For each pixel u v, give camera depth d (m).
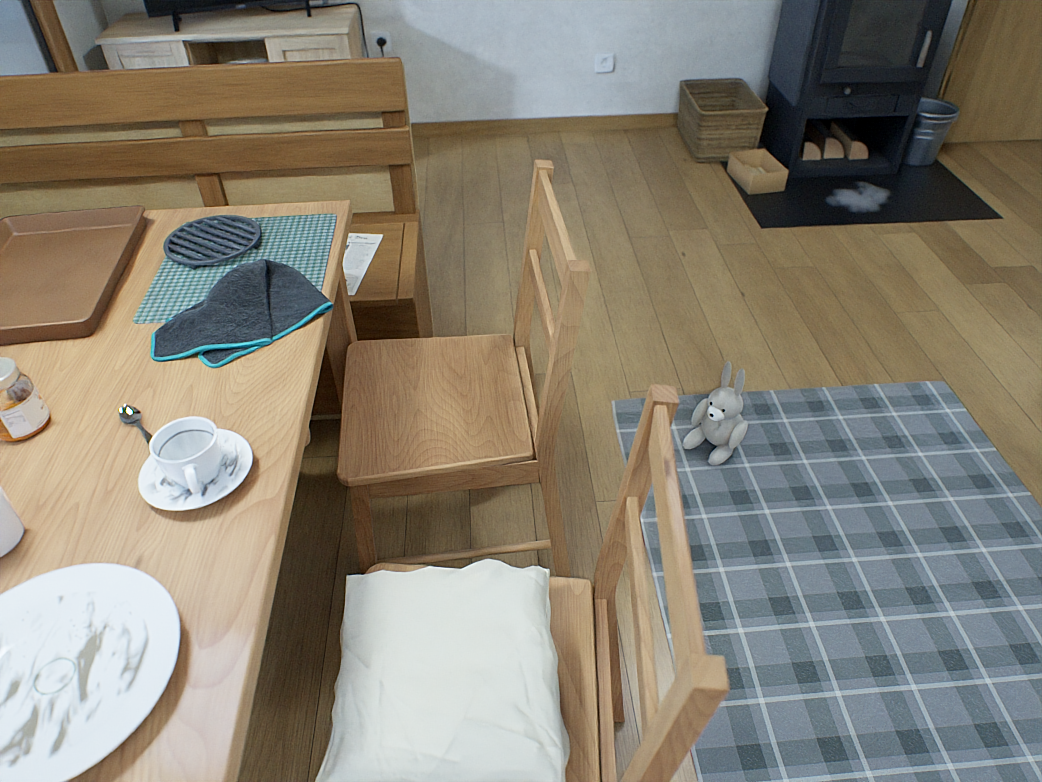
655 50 3.490
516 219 3.040
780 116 3.312
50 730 0.731
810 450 2.040
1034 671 1.549
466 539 1.840
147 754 0.719
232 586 0.862
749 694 1.526
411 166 2.105
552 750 0.943
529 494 1.946
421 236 2.206
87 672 0.777
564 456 2.045
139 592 0.836
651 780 0.786
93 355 1.191
